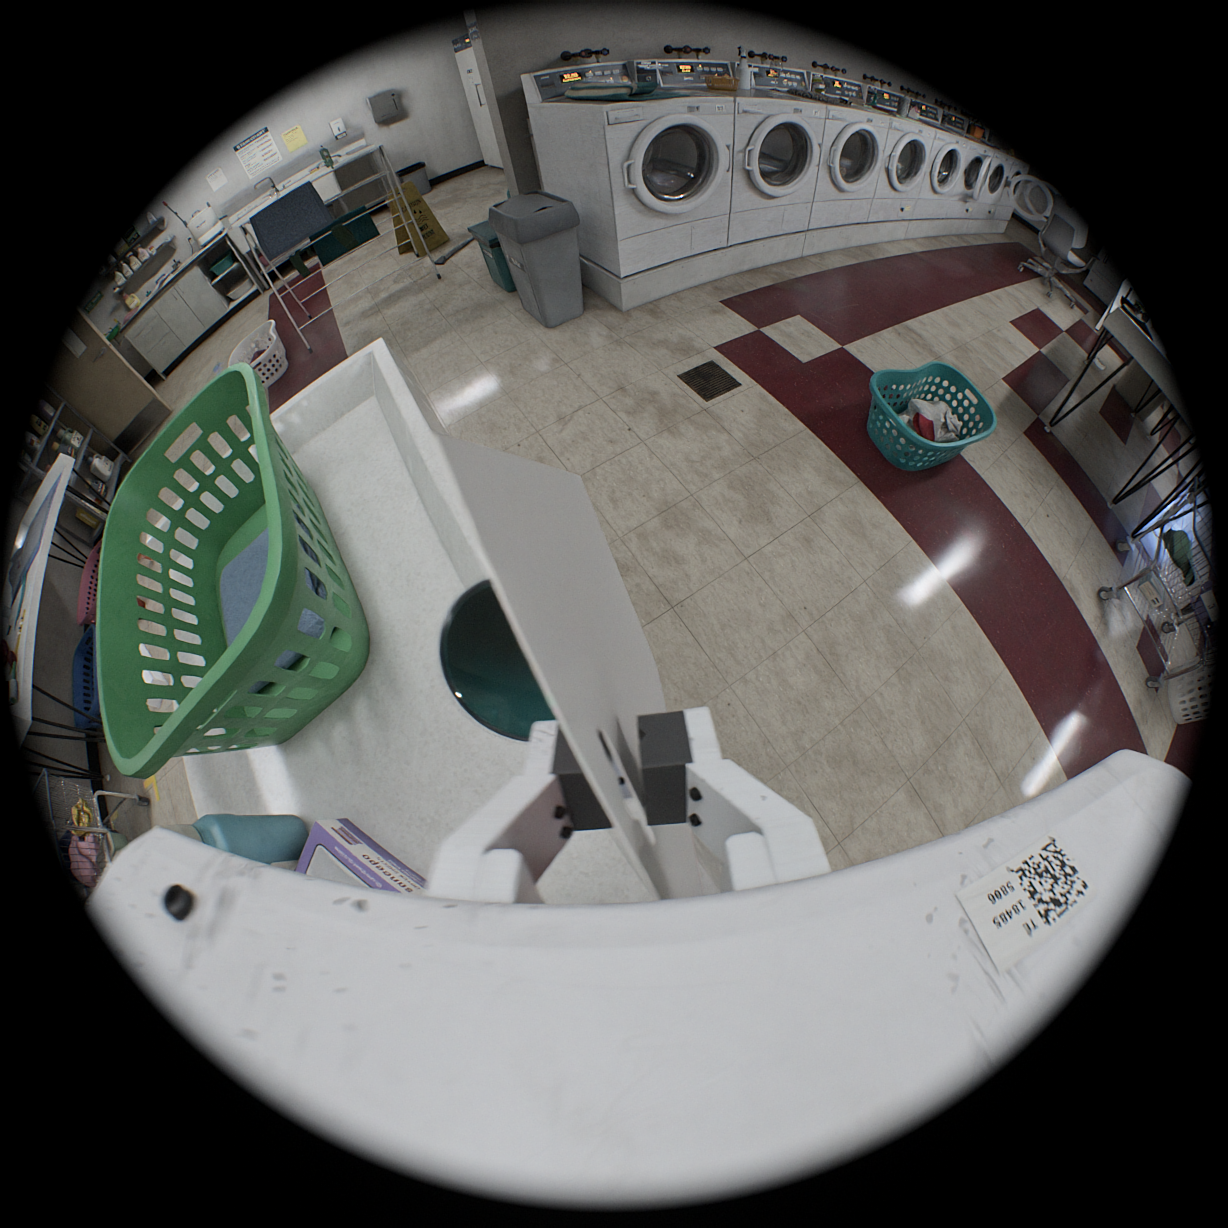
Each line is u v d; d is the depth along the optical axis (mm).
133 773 280
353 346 2213
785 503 1534
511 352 1967
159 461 509
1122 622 1183
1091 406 1637
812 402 1698
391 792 520
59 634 1395
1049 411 1627
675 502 1573
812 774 1212
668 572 1482
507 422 1790
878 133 1338
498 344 2004
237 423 2149
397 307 2314
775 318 1922
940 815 1099
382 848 489
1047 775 1059
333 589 506
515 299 2156
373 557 648
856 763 1205
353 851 434
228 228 2319
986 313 1957
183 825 309
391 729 551
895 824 1117
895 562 1416
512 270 1835
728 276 2091
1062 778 1039
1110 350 1882
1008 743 1136
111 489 2050
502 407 1827
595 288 2070
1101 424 1581
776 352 1823
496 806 69
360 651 562
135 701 369
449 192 3258
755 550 1481
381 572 637
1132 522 1337
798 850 54
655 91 1105
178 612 669
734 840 58
